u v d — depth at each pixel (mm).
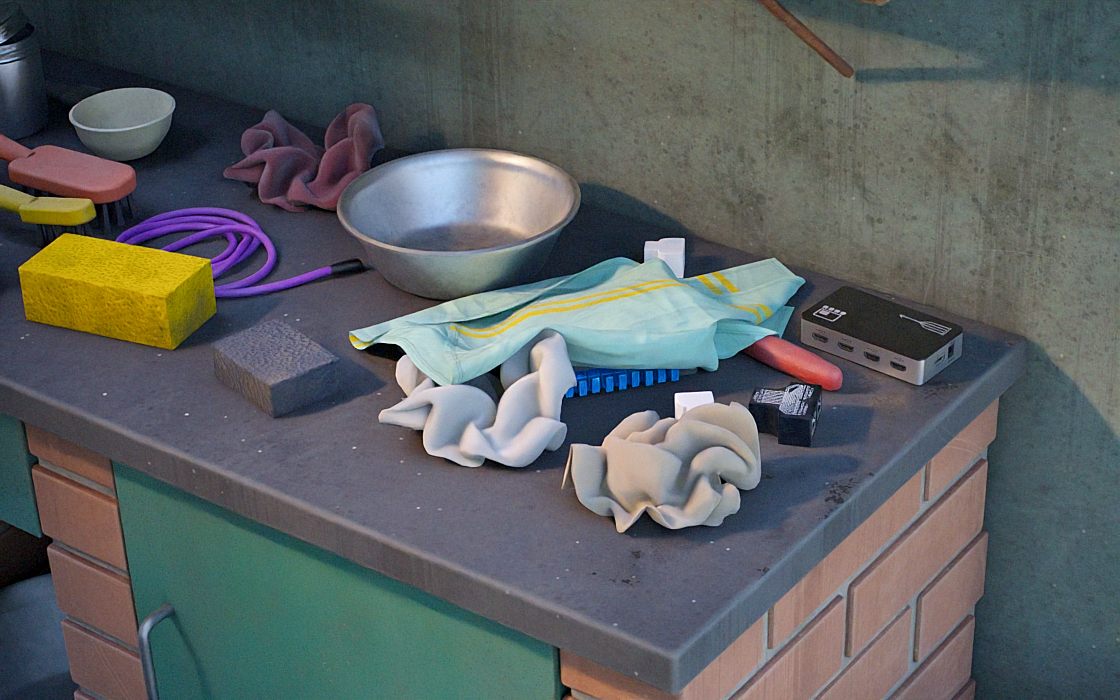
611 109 2023
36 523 1965
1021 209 1833
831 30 1855
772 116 1929
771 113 1928
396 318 1904
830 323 1843
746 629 1599
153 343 1863
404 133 2180
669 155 2011
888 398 1797
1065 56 1745
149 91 2200
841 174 1917
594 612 1561
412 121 2166
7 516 1987
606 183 2067
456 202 2031
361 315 1908
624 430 1705
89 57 2390
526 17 2028
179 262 1882
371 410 1781
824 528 1656
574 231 2036
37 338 1879
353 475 1703
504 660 1686
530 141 2094
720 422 1681
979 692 2099
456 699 1740
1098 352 1855
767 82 1915
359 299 1931
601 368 1798
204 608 1875
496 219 2030
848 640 1816
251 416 1773
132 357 1851
